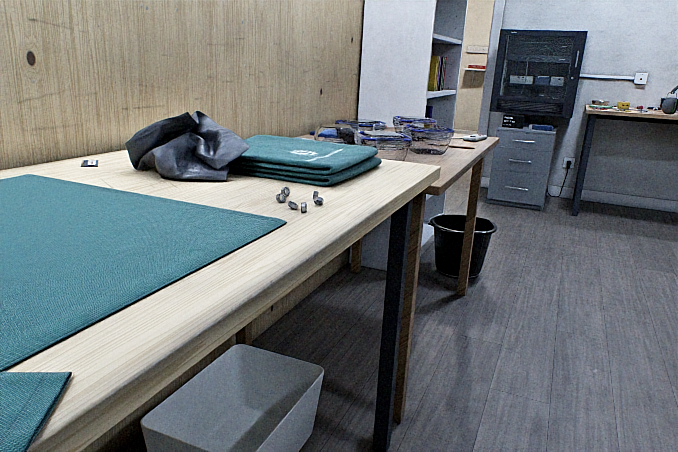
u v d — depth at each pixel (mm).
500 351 2039
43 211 752
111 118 1227
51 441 334
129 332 454
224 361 1554
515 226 3664
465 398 1740
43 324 451
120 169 1056
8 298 493
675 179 4225
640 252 3267
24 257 588
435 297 2479
